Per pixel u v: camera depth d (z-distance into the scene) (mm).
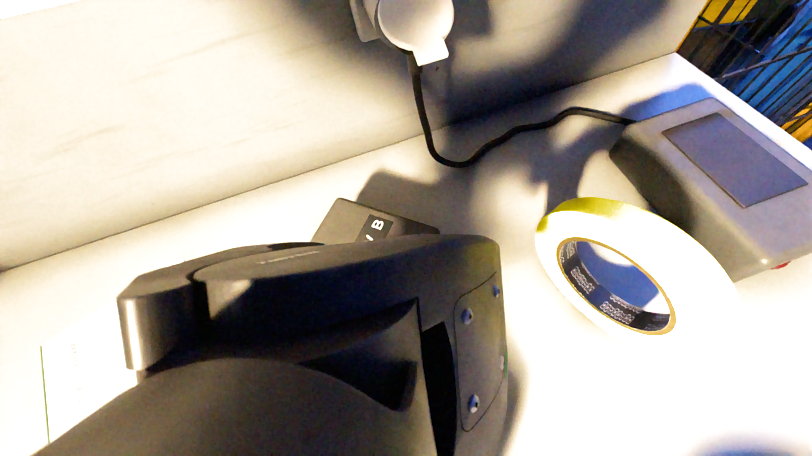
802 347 240
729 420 223
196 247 349
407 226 281
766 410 224
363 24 255
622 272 283
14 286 351
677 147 284
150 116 276
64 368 296
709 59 1731
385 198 354
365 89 322
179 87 265
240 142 326
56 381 291
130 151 297
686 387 236
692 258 163
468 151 374
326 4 249
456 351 90
